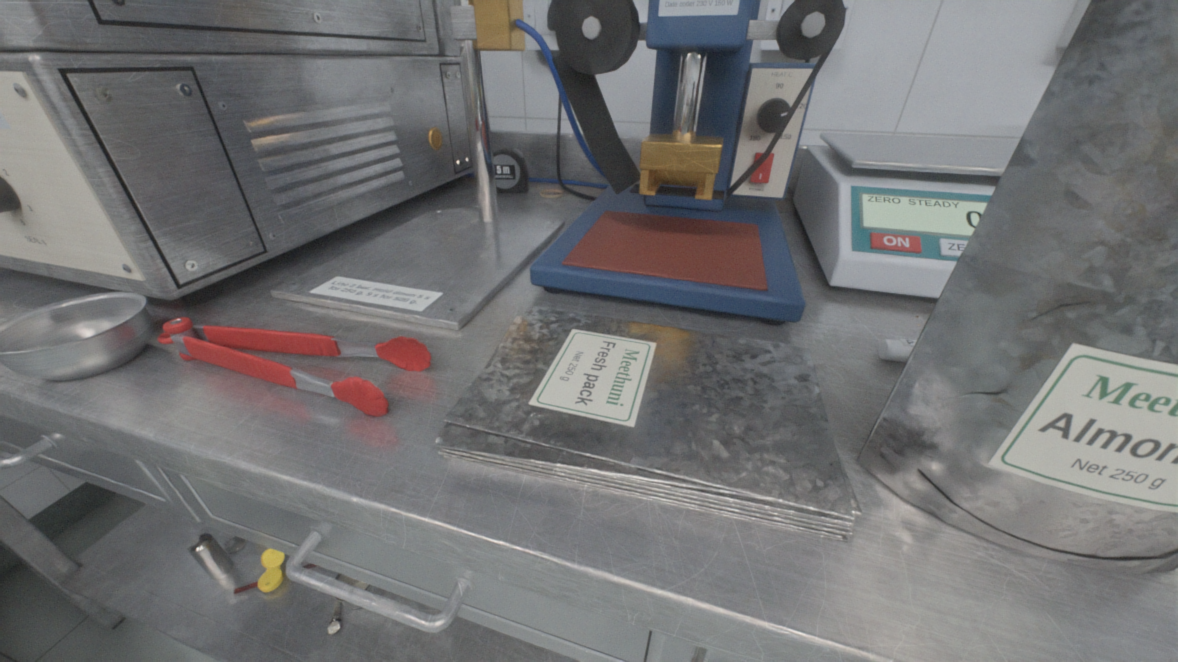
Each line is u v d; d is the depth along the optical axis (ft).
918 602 0.593
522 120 2.625
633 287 1.247
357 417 0.895
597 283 1.275
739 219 1.697
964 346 0.603
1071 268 0.499
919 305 1.311
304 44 1.414
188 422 0.881
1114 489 0.564
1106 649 0.547
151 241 1.104
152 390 0.965
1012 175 0.519
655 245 1.431
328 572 2.889
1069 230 0.489
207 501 1.224
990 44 1.875
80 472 1.421
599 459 0.729
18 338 1.009
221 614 2.670
